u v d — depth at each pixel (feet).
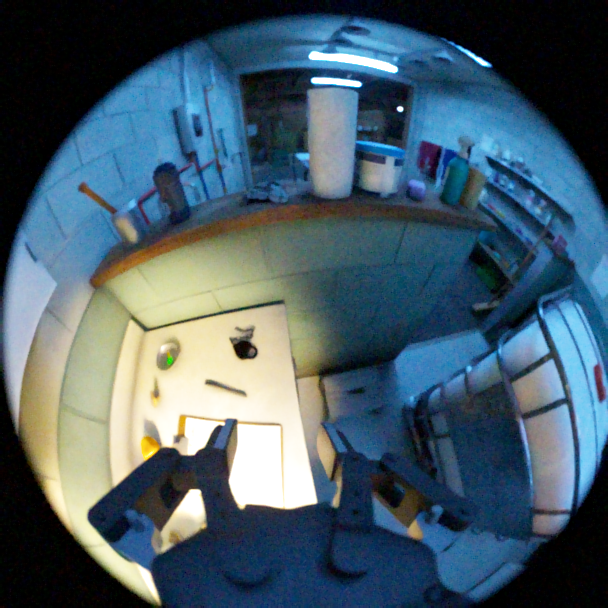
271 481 1.218
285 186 1.418
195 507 1.021
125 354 1.526
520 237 3.946
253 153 21.913
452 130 4.772
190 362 1.758
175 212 1.100
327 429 0.368
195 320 2.032
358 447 3.846
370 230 1.604
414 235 1.687
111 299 1.391
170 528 0.820
